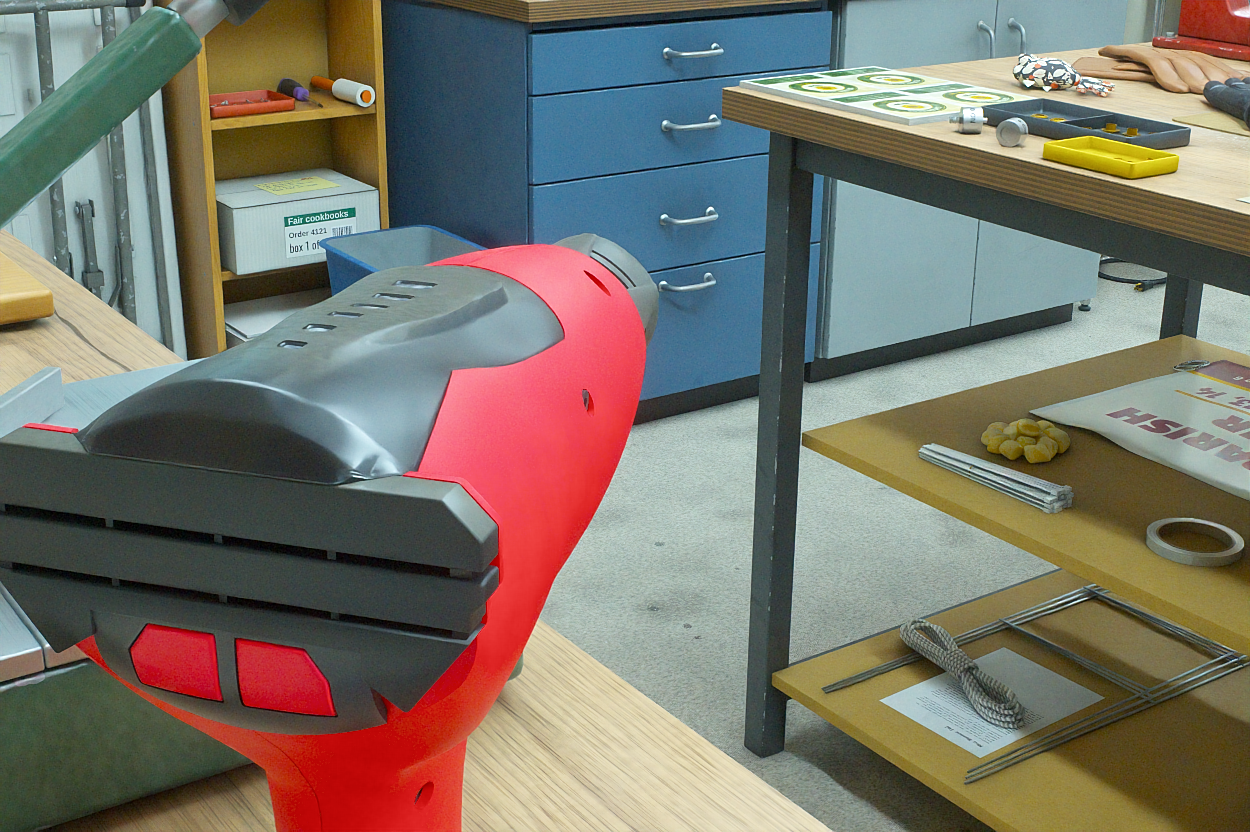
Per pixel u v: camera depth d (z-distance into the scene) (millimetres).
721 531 2921
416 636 292
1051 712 2110
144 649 310
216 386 298
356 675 299
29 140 556
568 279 419
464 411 323
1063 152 1589
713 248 3304
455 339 351
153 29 569
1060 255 3913
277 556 294
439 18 3178
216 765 546
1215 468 1998
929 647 2208
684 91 3152
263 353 313
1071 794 1938
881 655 2245
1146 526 1842
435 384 325
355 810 352
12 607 524
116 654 314
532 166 3011
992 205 1721
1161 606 1679
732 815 544
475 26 3075
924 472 1980
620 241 3169
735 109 1959
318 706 304
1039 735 2059
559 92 2995
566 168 3050
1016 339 3960
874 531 2929
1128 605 2365
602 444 386
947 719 2092
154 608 306
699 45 3140
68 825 534
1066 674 2202
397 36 3330
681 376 3353
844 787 2177
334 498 287
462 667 301
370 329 330
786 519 2130
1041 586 2445
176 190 3276
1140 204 1509
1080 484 1951
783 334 2033
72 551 307
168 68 574
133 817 538
